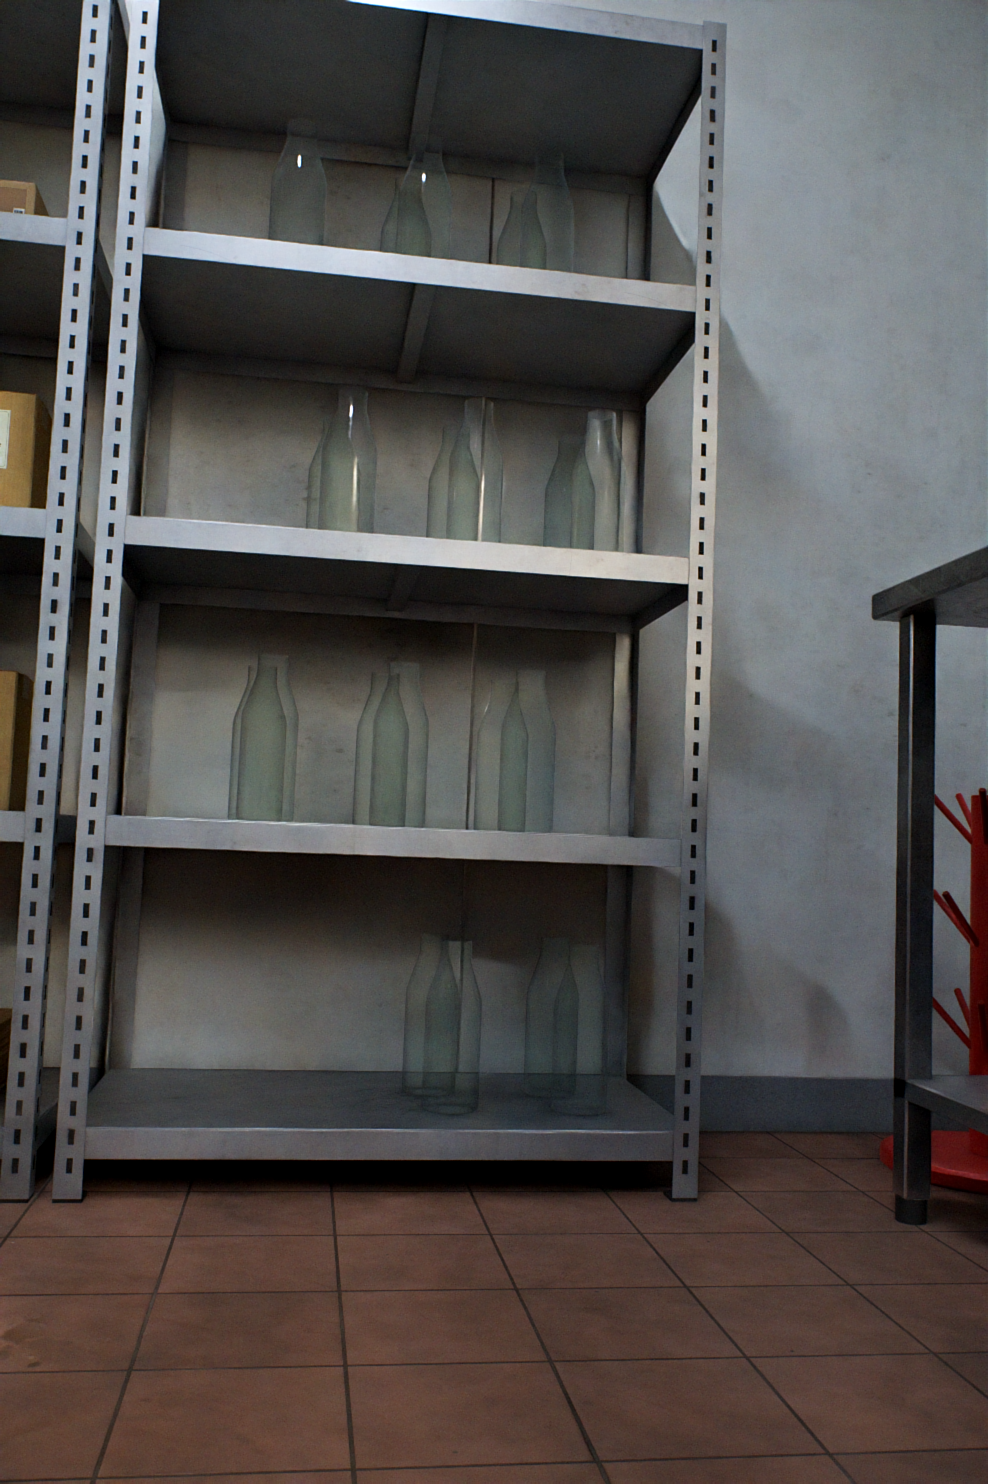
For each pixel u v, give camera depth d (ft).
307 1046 7.175
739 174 7.987
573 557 6.096
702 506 6.206
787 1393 3.846
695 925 6.038
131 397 5.829
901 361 8.056
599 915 7.486
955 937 7.811
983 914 6.805
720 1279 4.857
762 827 7.679
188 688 7.229
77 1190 5.529
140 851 7.100
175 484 7.307
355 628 7.399
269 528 5.886
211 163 7.483
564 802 7.507
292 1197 5.740
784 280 7.977
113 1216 5.351
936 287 8.133
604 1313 4.452
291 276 6.312
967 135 8.250
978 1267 5.126
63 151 7.357
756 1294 4.706
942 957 7.789
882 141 8.155
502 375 7.525
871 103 8.164
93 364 7.289
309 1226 5.320
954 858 7.850
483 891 7.394
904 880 5.853
